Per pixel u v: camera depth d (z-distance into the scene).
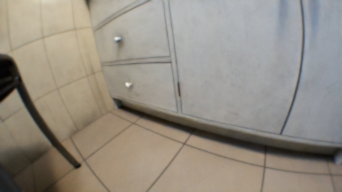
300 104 0.228
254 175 0.303
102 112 0.789
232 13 0.247
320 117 0.189
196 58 0.362
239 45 0.276
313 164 0.218
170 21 0.351
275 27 0.202
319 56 0.151
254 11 0.214
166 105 0.531
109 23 0.510
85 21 0.569
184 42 0.360
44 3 0.315
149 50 0.450
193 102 0.443
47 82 0.462
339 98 0.129
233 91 0.340
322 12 0.097
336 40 0.096
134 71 0.554
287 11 0.163
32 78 0.382
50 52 0.446
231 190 0.282
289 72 0.223
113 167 0.412
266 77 0.267
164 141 0.526
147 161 0.435
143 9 0.379
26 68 0.342
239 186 0.286
